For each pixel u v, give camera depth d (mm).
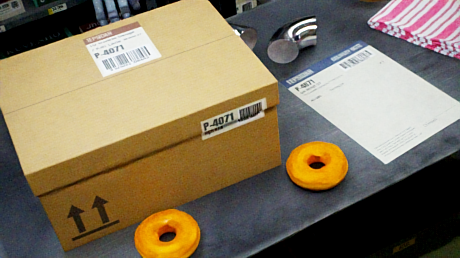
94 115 1079
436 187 1883
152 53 1179
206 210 1177
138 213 1158
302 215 1150
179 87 1108
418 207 1960
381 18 1487
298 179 1171
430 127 1264
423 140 1243
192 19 1240
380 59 1417
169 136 1072
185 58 1160
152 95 1100
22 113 1099
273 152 1205
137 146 1057
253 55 1148
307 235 1724
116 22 1256
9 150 1332
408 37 1449
